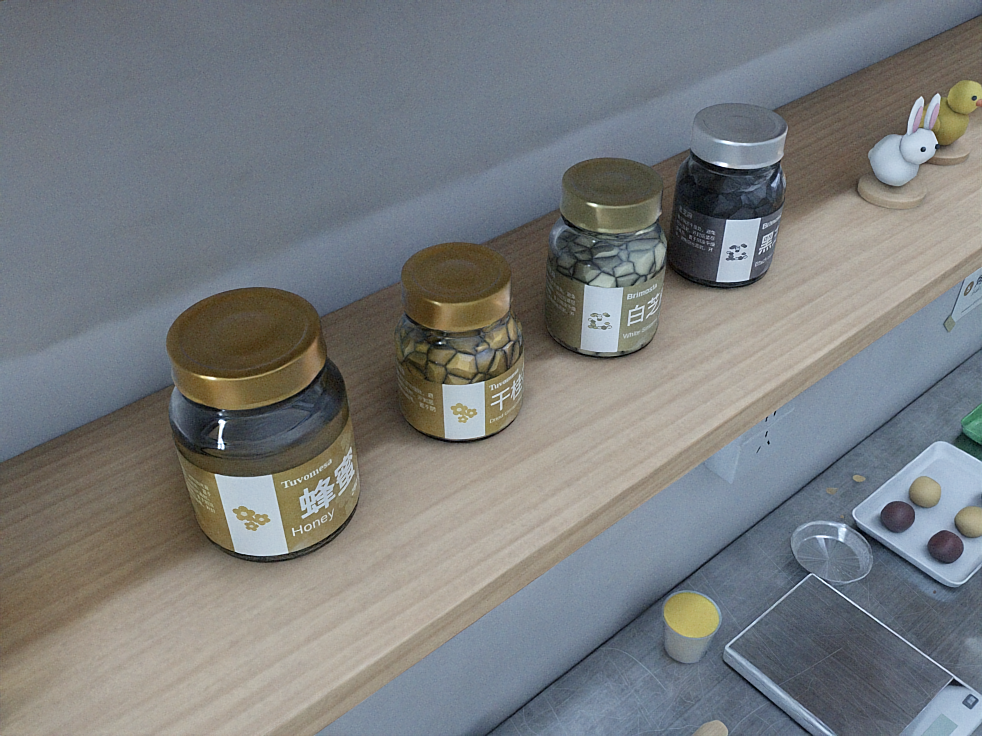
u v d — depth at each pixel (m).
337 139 0.487
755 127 0.513
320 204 0.501
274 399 0.355
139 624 0.381
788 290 0.552
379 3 0.465
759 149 0.501
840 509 1.170
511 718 0.961
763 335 0.520
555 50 0.556
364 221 0.526
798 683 0.962
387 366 0.503
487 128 0.552
